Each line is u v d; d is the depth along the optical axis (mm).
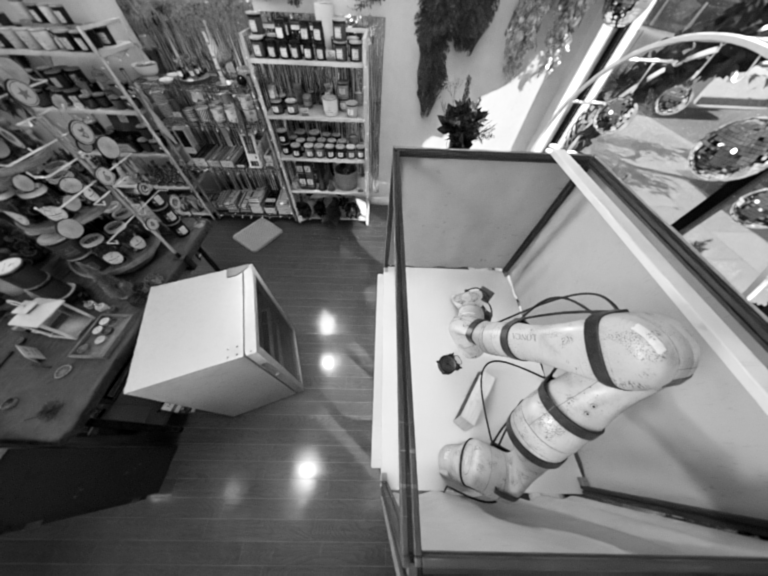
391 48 1762
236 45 1750
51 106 1748
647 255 466
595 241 736
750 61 848
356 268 2284
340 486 1340
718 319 384
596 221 736
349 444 1457
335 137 2121
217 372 963
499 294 1143
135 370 886
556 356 340
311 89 1959
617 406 331
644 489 580
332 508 1286
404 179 834
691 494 495
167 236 1456
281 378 1276
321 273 2234
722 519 435
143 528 1219
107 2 1596
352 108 1745
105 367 994
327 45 1620
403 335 371
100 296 1193
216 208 2581
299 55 1513
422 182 841
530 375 921
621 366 268
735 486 439
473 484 493
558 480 735
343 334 1880
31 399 916
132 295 1202
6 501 756
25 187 775
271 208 2507
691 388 506
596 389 347
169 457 1364
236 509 1271
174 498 1289
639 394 314
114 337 1064
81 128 869
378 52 1772
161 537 1202
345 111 1867
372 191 2758
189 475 1347
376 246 2467
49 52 1469
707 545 367
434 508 557
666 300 551
